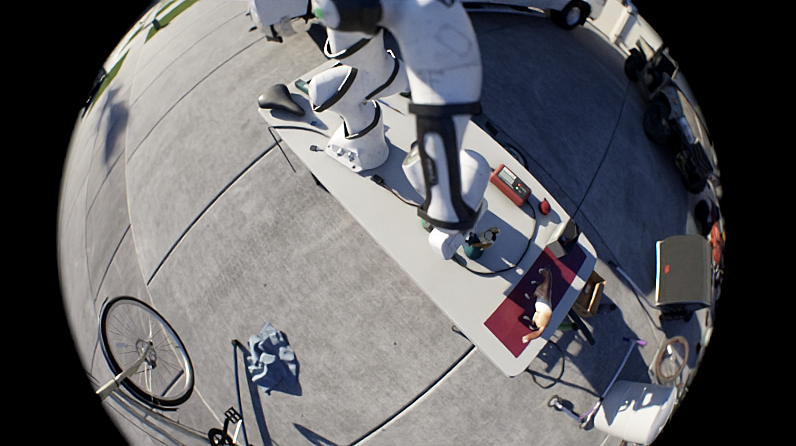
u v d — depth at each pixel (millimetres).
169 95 2110
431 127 329
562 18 2304
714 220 1158
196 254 1536
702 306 748
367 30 262
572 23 2440
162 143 1856
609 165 1779
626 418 780
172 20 3894
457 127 325
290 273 1514
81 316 1221
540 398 1277
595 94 2085
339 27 258
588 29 2919
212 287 1475
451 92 298
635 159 1837
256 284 1491
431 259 792
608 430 912
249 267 1519
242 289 1479
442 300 758
